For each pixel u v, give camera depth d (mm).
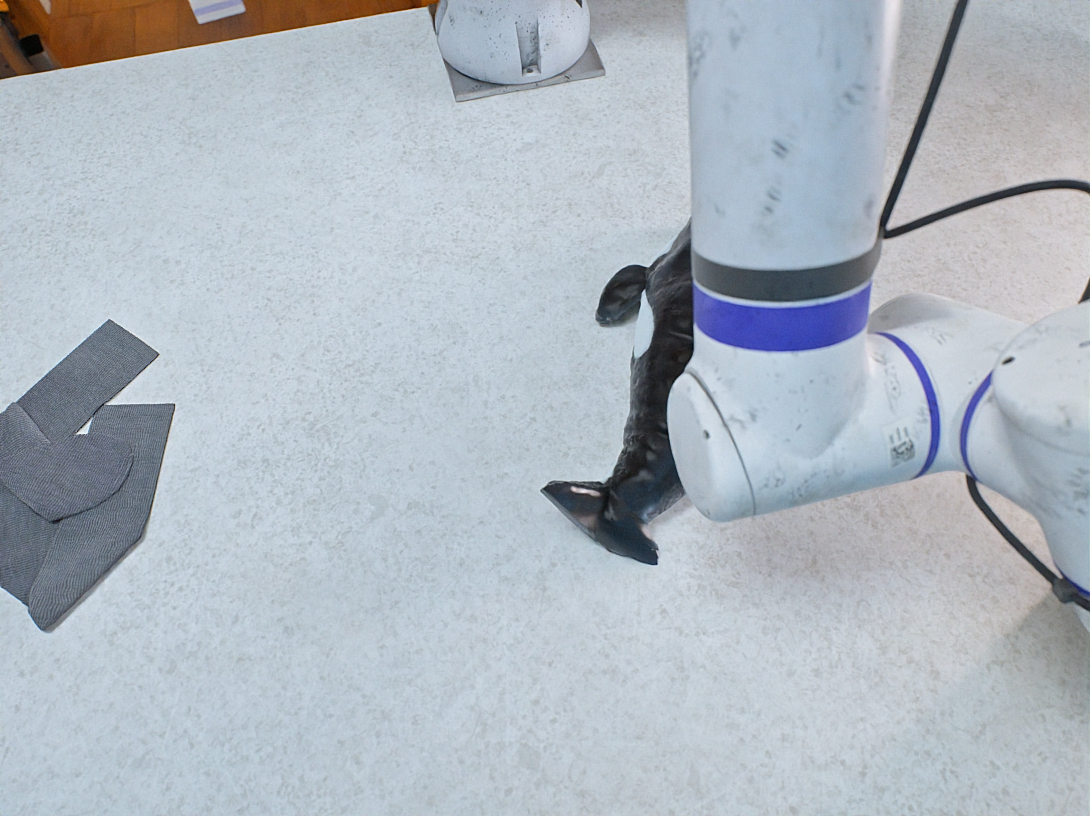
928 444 431
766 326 382
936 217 398
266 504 653
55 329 745
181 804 541
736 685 577
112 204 826
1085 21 962
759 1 307
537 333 736
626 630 598
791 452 417
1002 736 557
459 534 638
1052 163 841
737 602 607
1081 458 331
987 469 415
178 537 639
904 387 426
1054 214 804
